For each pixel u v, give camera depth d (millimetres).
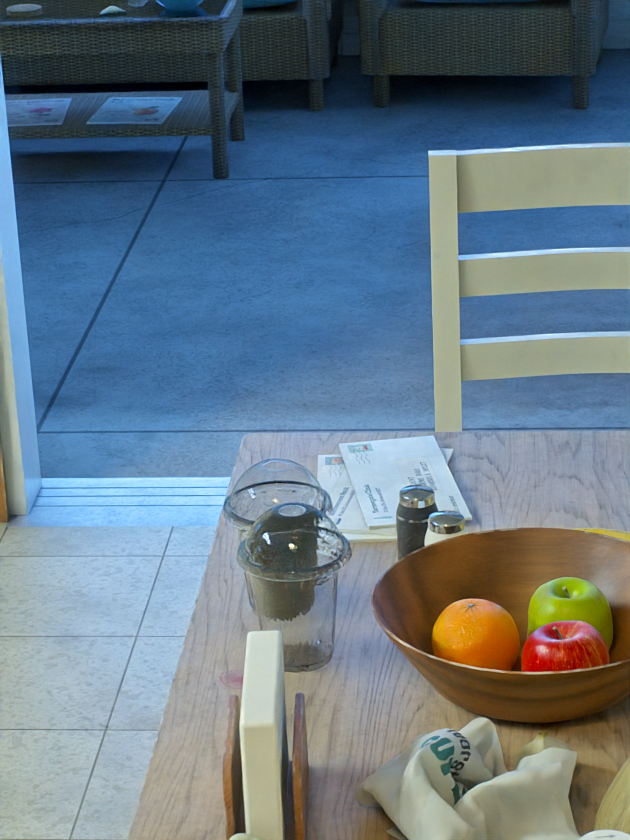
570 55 6682
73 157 6491
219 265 5523
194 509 4185
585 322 5042
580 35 6598
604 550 2063
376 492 2362
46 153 6544
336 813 1811
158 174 6291
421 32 6737
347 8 7469
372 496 2353
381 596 1988
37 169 6390
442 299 2900
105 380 4832
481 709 1907
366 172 6224
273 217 5872
